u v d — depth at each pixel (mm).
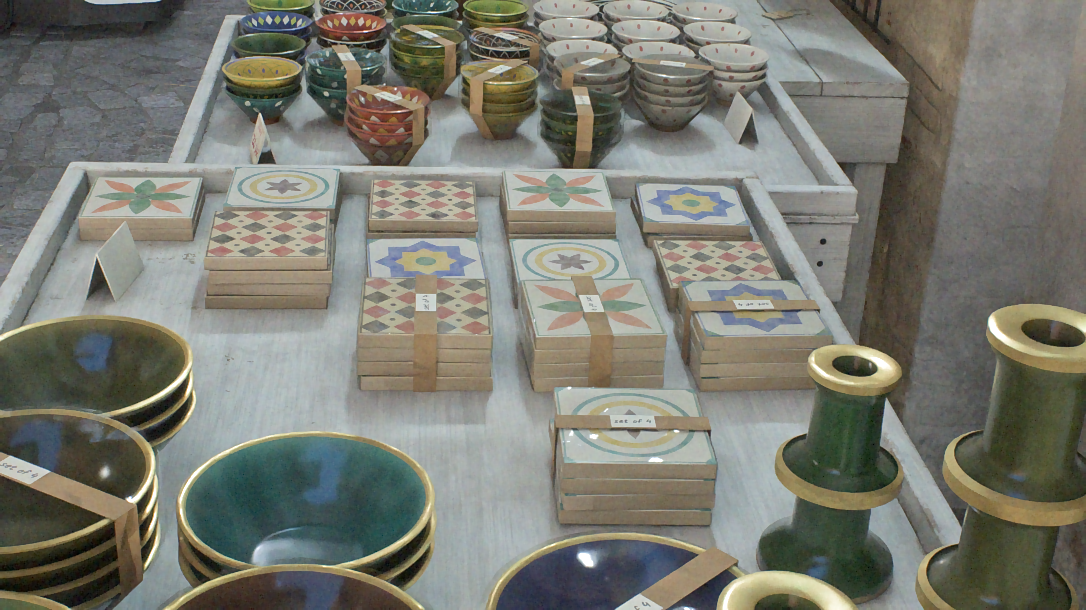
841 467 846
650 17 1919
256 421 1018
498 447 1003
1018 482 616
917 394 2401
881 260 2522
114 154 3767
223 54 1822
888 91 2191
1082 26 2133
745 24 2436
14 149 3778
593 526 925
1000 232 2279
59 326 961
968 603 646
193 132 1571
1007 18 2135
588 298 1108
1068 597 657
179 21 4859
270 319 1155
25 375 939
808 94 2182
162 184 1333
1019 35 2147
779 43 2345
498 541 906
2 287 1134
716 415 1055
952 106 2206
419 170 1394
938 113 2262
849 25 2461
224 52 1830
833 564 868
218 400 1041
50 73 4324
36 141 3820
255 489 833
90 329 966
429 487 807
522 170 1406
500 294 1214
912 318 2377
